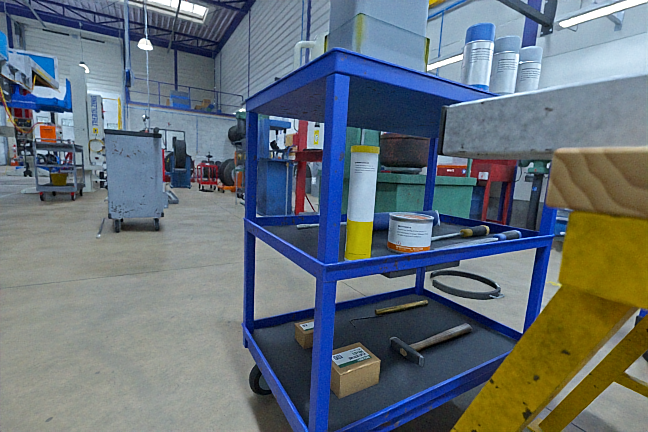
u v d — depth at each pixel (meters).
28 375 1.009
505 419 0.296
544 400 0.268
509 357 0.291
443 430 0.879
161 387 0.987
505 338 1.014
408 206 2.058
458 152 0.321
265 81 12.508
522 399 0.282
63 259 2.147
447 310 1.201
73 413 0.870
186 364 1.106
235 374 1.067
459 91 0.608
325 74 0.489
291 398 0.702
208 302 1.605
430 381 0.784
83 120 6.068
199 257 2.354
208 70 20.716
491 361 0.835
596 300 0.233
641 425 0.935
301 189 3.869
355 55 0.476
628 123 0.207
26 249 2.326
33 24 16.178
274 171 4.351
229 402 0.940
